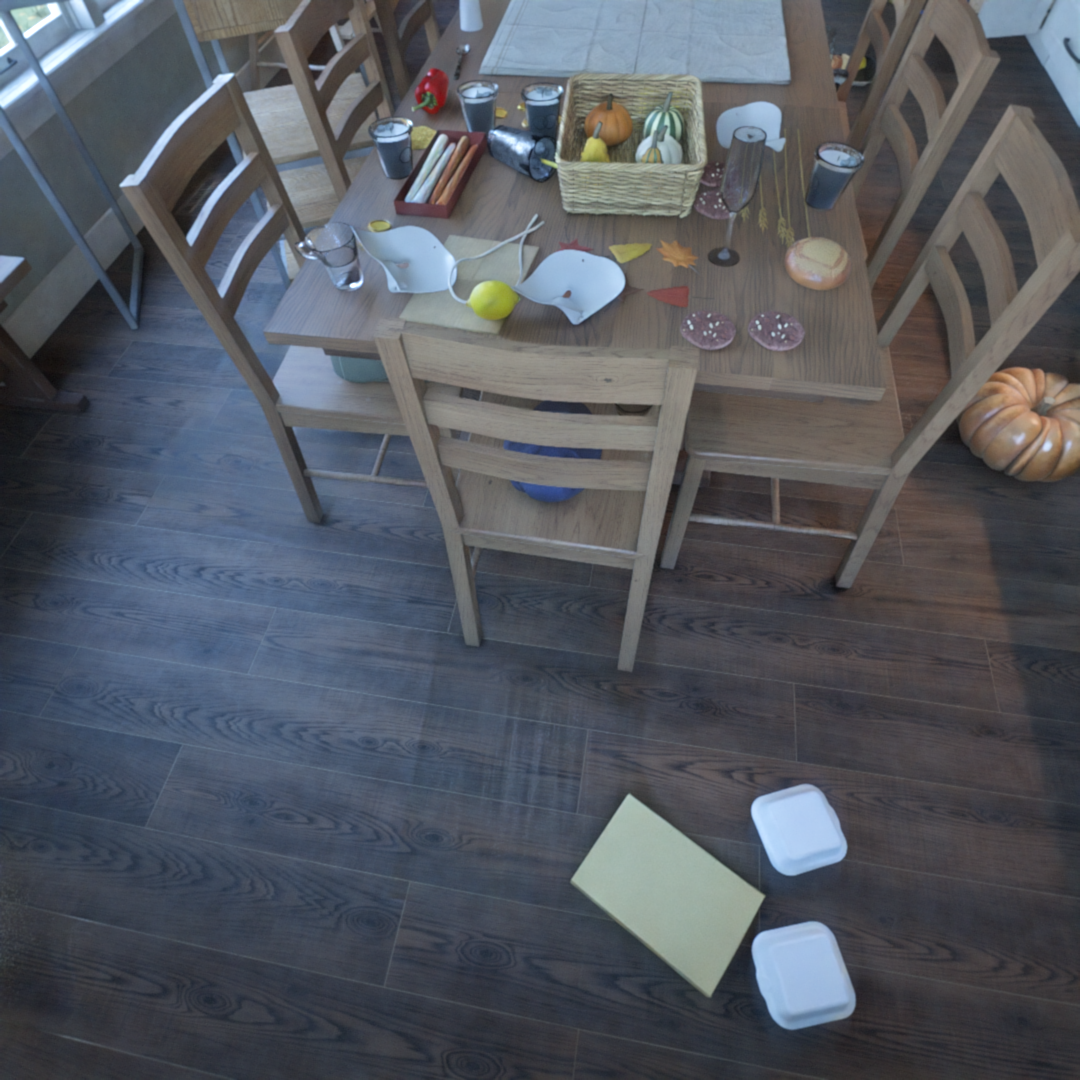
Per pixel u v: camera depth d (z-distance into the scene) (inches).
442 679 62.77
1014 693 60.04
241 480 77.06
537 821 55.54
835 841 50.68
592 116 55.23
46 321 92.13
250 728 60.77
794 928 48.96
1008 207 102.11
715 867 51.40
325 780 57.98
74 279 95.78
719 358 42.31
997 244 44.44
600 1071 46.25
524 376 33.57
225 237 104.76
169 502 75.65
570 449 48.83
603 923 51.26
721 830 54.64
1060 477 69.37
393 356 34.53
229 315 51.78
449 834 55.22
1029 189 42.16
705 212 50.89
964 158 110.34
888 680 61.16
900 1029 46.89
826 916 50.96
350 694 62.26
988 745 57.59
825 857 51.28
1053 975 48.26
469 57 68.52
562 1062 46.61
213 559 71.14
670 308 45.18
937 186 105.90
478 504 51.58
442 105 61.11
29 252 88.81
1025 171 42.63
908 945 49.69
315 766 58.68
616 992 48.78
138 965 50.69
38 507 75.94
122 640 66.17
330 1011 48.71
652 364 32.06
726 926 49.18
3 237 84.90
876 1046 46.41
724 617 65.29
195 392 85.47
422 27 148.24
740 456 53.41
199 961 50.73
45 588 69.86
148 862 54.75
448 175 54.39
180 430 81.84
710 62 65.01
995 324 41.72
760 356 42.29
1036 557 67.75
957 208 49.14
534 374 33.34
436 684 62.52
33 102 85.72
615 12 72.84
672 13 72.18
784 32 68.23
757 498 73.08
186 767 59.00
